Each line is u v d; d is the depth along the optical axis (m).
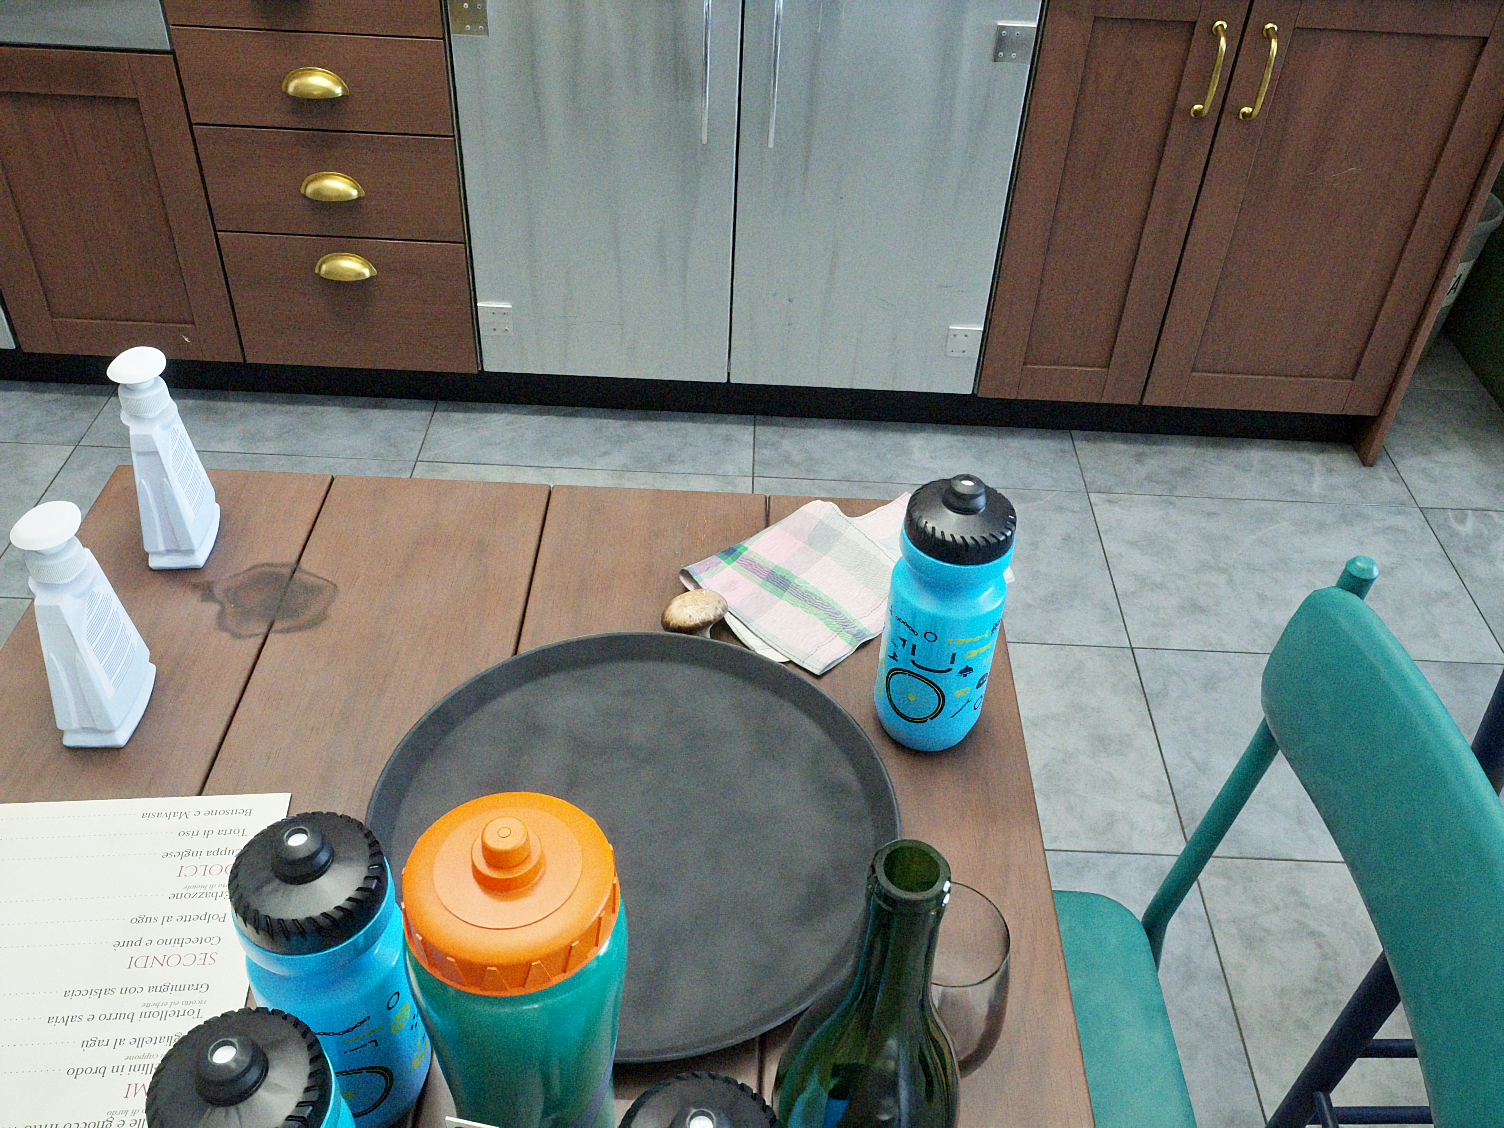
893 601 0.849
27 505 2.255
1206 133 2.119
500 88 2.093
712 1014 0.750
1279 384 2.416
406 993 0.645
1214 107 2.092
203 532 1.018
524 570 1.036
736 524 1.090
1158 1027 1.086
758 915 0.801
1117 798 1.875
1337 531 2.359
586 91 2.093
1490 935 0.784
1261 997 1.644
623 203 2.213
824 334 2.366
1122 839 1.820
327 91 2.077
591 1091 0.589
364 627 0.980
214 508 1.058
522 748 0.892
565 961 0.512
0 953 0.761
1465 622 2.191
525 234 2.252
